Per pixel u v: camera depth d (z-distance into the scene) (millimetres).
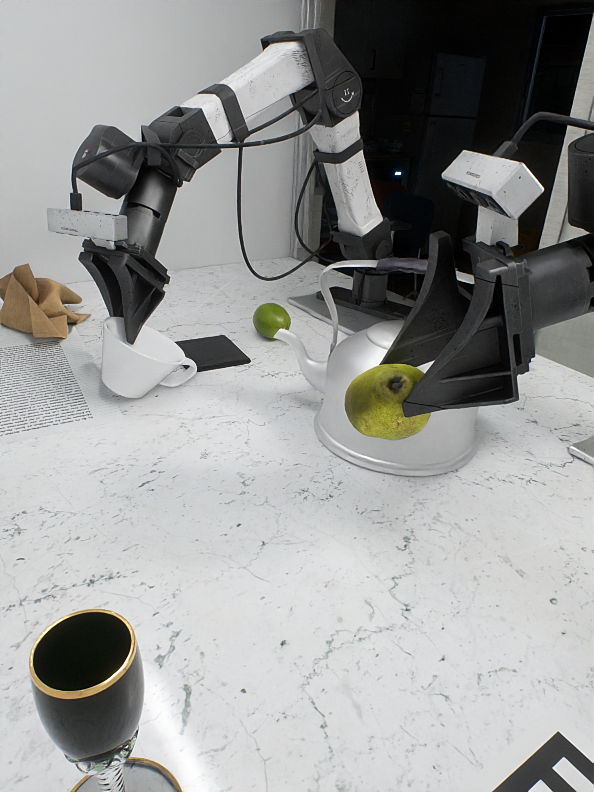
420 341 469
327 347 901
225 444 639
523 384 817
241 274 1241
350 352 620
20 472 574
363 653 405
